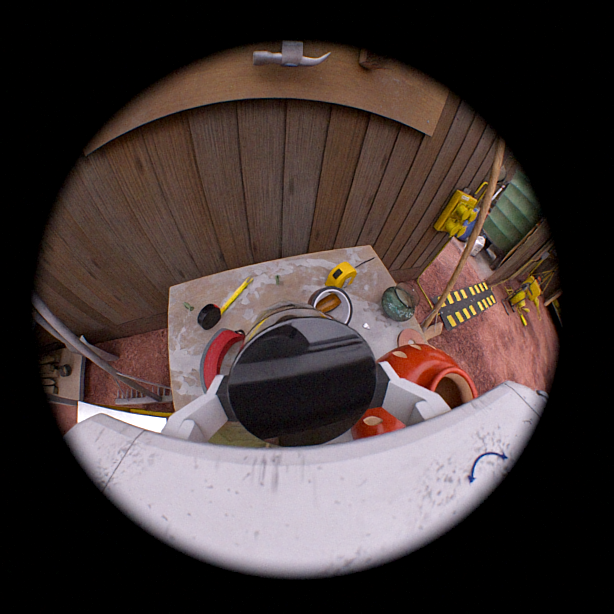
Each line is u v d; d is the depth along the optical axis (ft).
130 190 0.895
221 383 0.266
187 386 0.996
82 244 0.971
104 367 1.251
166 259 1.657
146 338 2.730
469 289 4.005
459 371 0.532
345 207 1.752
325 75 0.552
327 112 0.868
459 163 1.242
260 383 0.201
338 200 1.668
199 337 1.161
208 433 0.221
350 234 2.153
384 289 1.479
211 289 1.348
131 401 2.078
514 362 2.956
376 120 0.920
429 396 0.189
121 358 2.462
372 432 0.563
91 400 1.914
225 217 1.515
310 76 0.557
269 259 2.203
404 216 2.026
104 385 2.139
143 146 0.683
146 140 0.651
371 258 1.642
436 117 0.750
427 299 3.606
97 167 0.577
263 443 0.519
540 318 4.091
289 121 0.893
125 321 2.278
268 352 0.198
